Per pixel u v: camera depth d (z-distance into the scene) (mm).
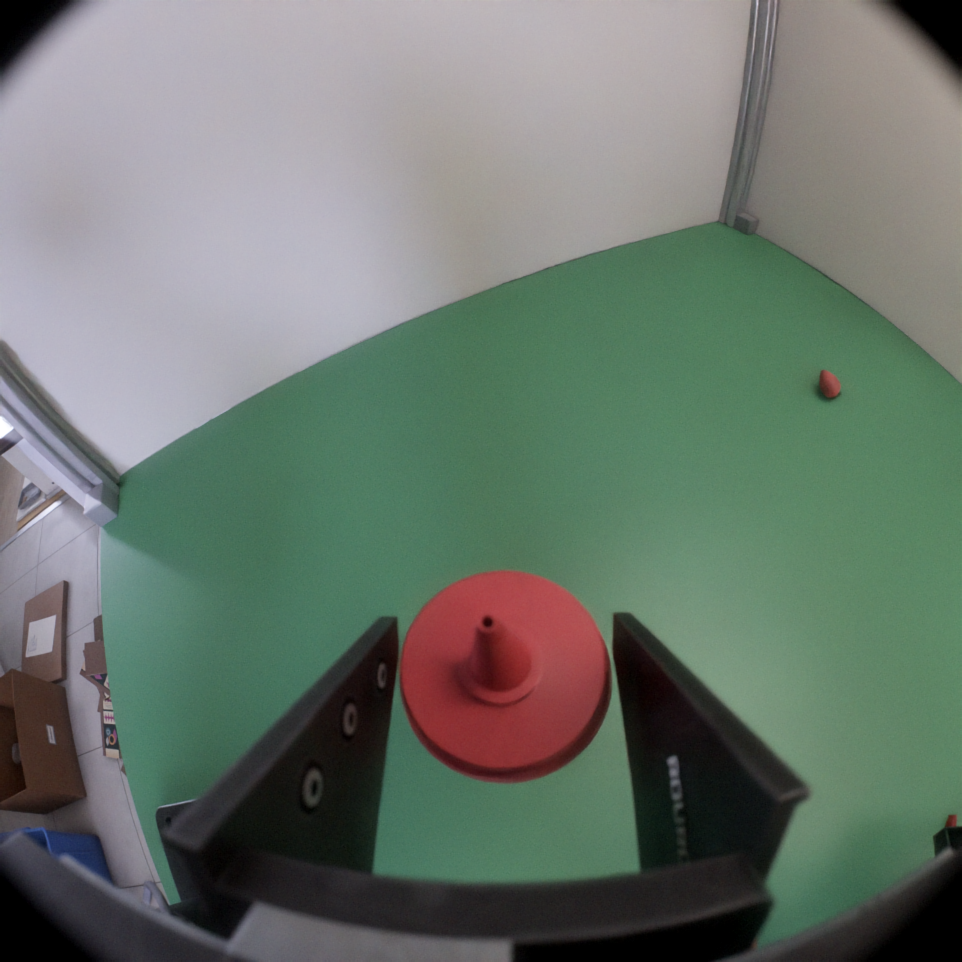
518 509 302
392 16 208
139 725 221
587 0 242
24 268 186
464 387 376
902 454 290
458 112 299
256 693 238
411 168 322
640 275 467
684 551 270
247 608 273
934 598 212
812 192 414
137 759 205
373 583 279
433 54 247
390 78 250
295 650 255
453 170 342
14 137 118
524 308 439
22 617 1073
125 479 359
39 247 186
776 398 340
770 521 274
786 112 367
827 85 288
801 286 451
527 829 185
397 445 345
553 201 419
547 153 369
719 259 489
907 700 179
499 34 251
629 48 298
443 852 179
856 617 222
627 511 292
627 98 348
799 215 455
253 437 369
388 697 89
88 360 272
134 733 217
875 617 218
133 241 237
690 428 329
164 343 311
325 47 208
